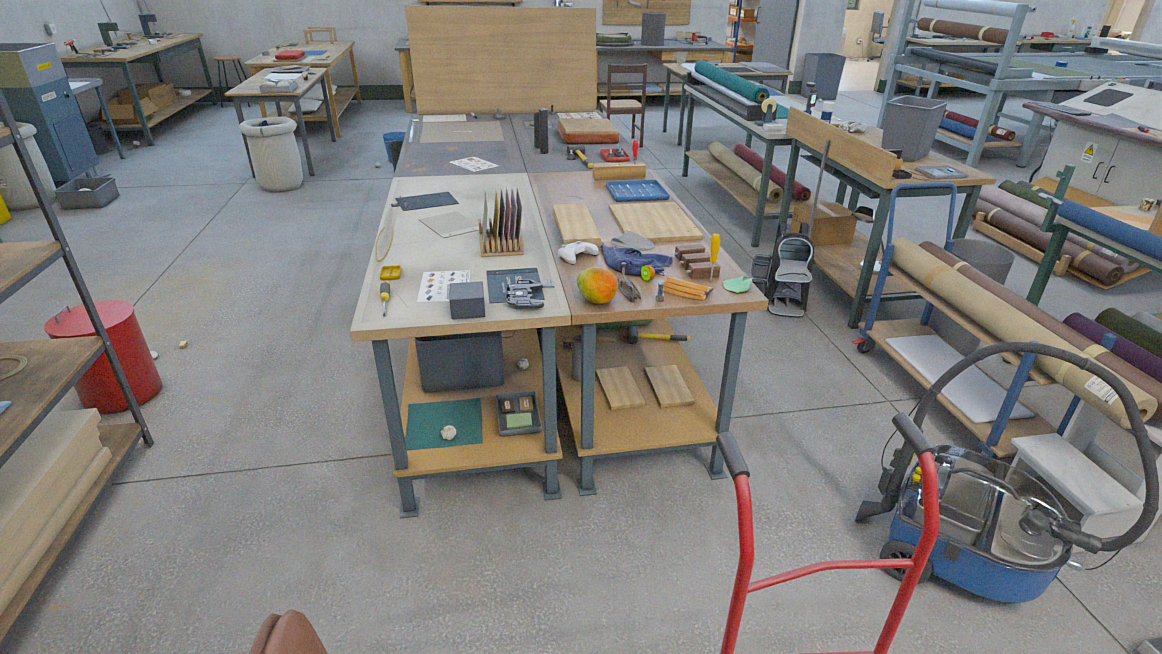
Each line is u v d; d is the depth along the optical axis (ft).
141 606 6.907
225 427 9.492
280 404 9.996
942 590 7.312
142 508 8.100
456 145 12.851
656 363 9.925
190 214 16.892
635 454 8.395
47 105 17.285
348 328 12.032
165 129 24.483
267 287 13.396
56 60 17.815
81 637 6.585
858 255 13.892
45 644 6.510
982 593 6.911
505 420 8.622
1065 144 17.177
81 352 7.878
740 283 7.595
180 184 18.965
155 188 18.608
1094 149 16.385
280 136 17.912
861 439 9.582
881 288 10.982
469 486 8.561
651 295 7.390
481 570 7.406
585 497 8.435
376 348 6.885
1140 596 7.302
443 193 10.276
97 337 8.183
